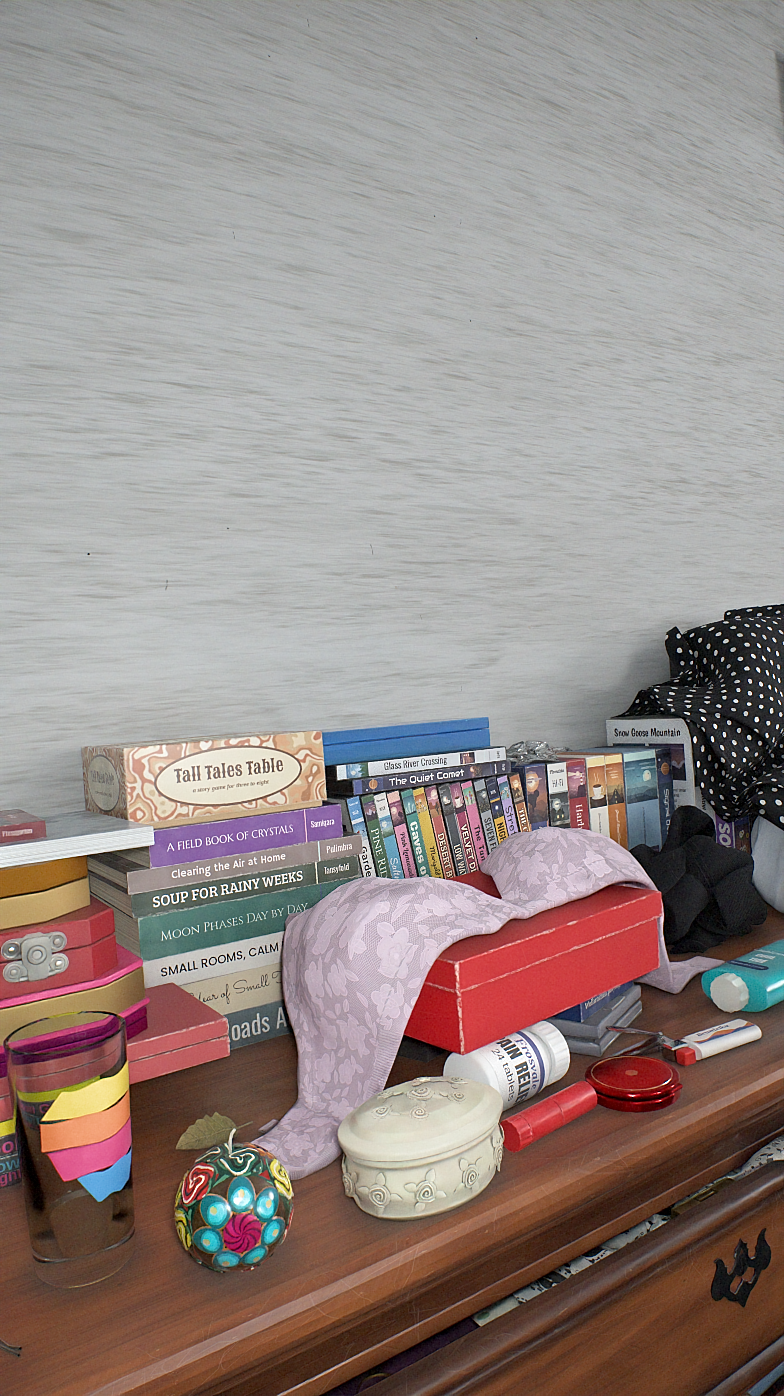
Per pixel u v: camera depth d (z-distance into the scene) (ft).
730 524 4.454
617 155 4.123
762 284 4.701
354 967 1.845
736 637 3.648
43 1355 1.220
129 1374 1.193
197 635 2.919
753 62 4.769
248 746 2.400
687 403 4.313
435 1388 1.432
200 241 2.975
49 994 1.746
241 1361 1.272
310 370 3.186
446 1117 1.544
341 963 1.860
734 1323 1.863
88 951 1.792
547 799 3.156
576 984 2.077
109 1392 1.173
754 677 3.515
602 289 4.024
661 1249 1.736
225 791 2.360
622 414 4.058
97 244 2.786
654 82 4.298
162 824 2.278
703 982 2.425
